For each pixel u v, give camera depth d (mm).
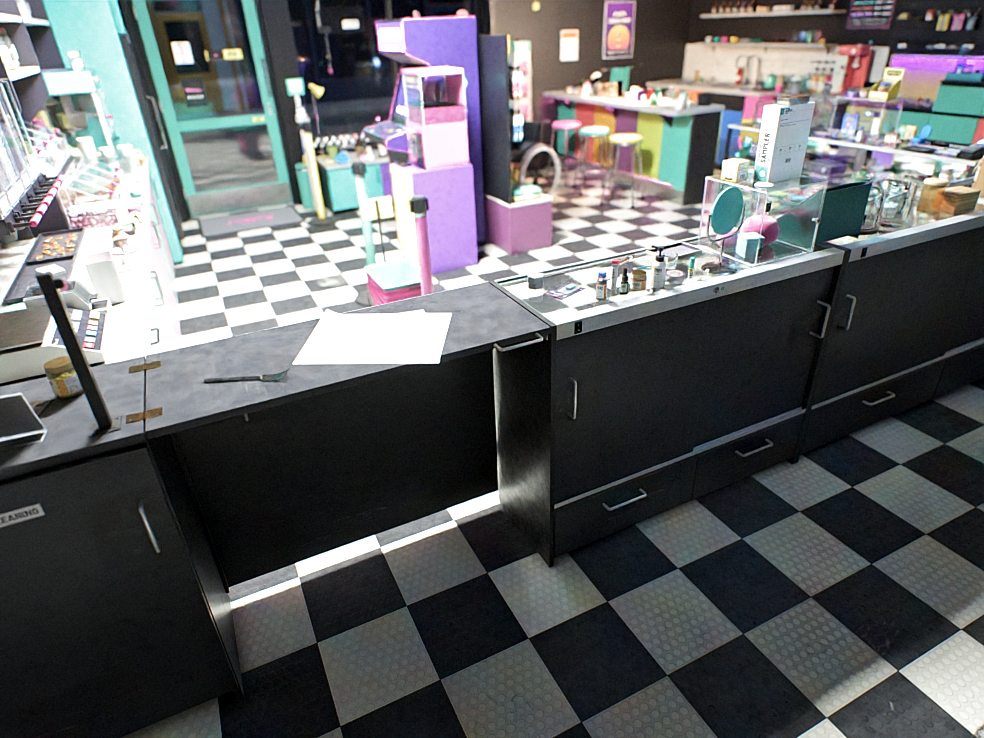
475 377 2162
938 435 2780
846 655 1853
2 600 1345
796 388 2447
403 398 2065
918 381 2825
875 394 2700
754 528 2322
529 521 2253
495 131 4836
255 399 1446
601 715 1721
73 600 1419
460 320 1788
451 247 4793
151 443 1404
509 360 2056
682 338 2003
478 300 1912
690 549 2243
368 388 1989
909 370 2744
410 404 2088
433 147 4440
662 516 2396
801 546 2236
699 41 8083
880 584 2076
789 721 1688
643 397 2040
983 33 5298
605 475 2122
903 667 1813
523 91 7191
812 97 6228
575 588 2108
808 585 2083
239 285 4760
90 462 1305
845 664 1828
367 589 2138
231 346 1695
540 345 1822
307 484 2039
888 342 2579
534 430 2012
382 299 3685
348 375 1529
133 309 2082
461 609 2050
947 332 2767
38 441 1323
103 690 1556
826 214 2152
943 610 1978
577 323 1763
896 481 2522
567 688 1794
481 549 2281
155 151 4803
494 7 6880
